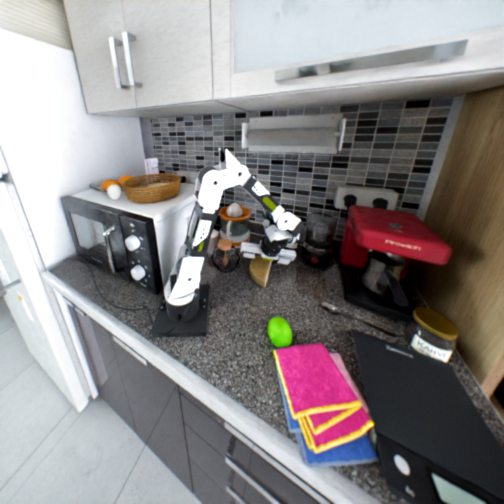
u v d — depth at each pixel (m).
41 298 0.693
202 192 0.403
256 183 0.435
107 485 0.724
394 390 0.328
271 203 0.466
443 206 0.516
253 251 0.604
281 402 0.333
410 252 0.417
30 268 0.655
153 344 0.430
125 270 0.586
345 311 0.496
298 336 0.439
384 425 0.290
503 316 0.340
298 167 0.728
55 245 0.715
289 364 0.370
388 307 0.475
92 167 0.808
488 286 0.372
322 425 0.294
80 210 0.618
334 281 0.595
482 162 0.417
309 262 0.658
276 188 0.792
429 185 0.567
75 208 0.632
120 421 0.884
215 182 0.413
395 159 0.587
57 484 0.728
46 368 0.982
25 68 0.591
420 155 0.558
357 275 0.579
